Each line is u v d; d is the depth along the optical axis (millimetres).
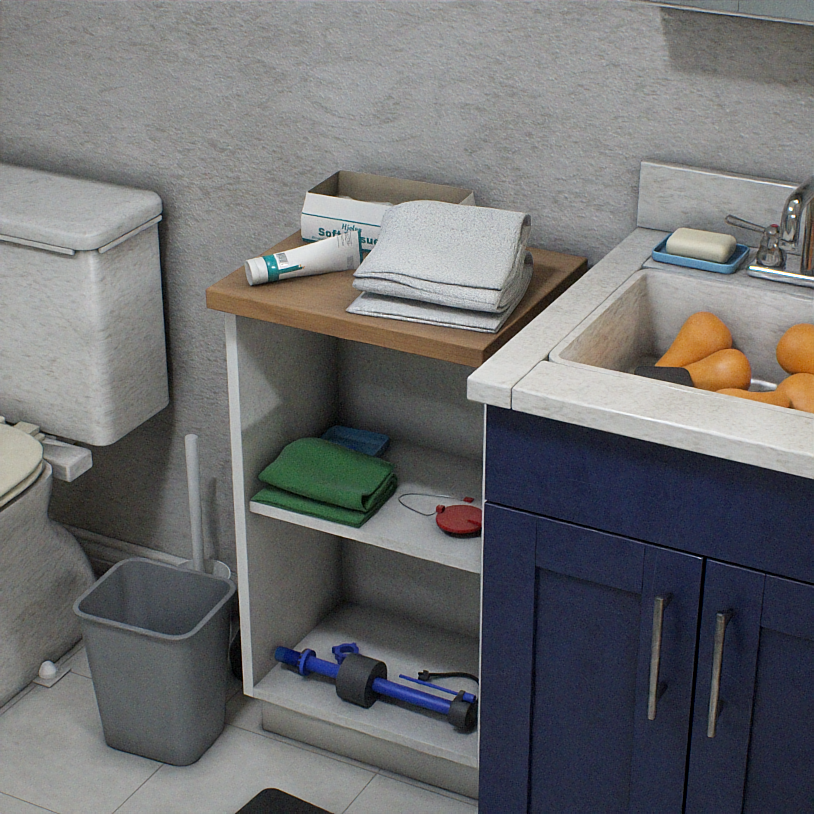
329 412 2880
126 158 2948
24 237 2813
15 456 2828
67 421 2944
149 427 3164
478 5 2547
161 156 2913
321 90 2723
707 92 2441
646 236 2517
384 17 2624
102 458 3247
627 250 2472
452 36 2585
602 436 2102
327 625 3000
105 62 2890
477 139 2633
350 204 2606
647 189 2518
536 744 2347
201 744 2868
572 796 2354
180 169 2906
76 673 3084
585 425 2077
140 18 2824
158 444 3170
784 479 2014
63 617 3100
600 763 2310
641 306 2422
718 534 2082
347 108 2715
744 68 2404
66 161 3009
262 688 2844
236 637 3070
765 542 2057
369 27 2642
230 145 2841
